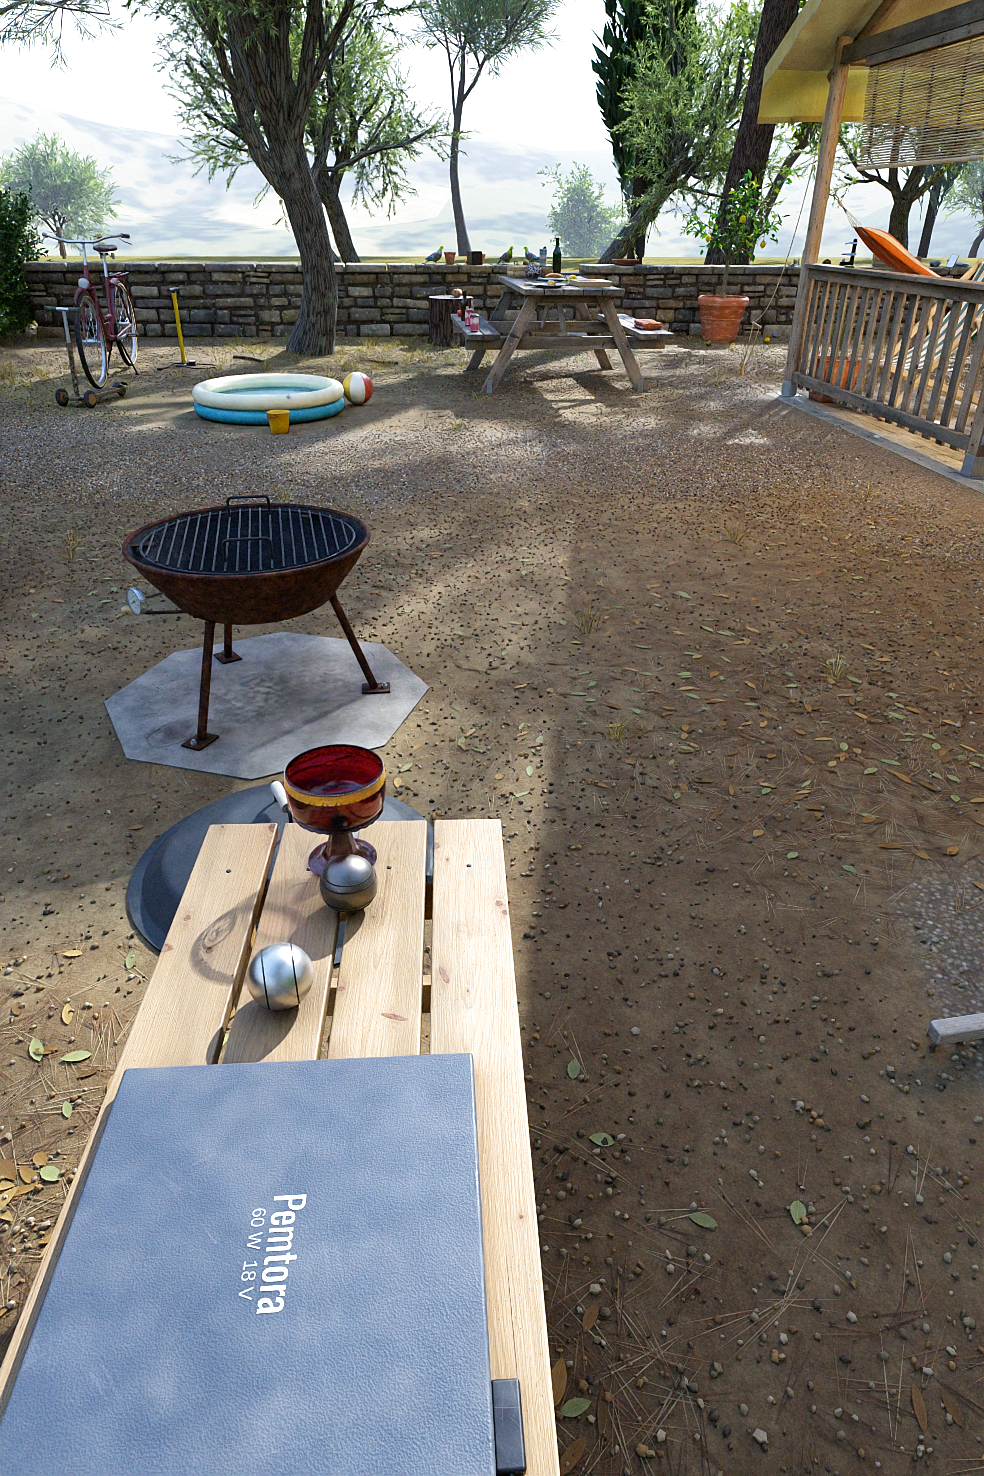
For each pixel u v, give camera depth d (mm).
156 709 2550
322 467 4988
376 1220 781
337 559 2255
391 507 4322
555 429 5952
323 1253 756
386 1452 635
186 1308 717
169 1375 676
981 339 4905
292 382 6662
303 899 1182
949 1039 1497
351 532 2564
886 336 10836
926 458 5345
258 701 2598
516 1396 678
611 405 6730
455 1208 792
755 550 3840
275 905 1172
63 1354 687
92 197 44221
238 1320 710
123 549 2300
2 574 3495
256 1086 900
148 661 2837
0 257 8916
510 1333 726
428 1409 658
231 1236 768
